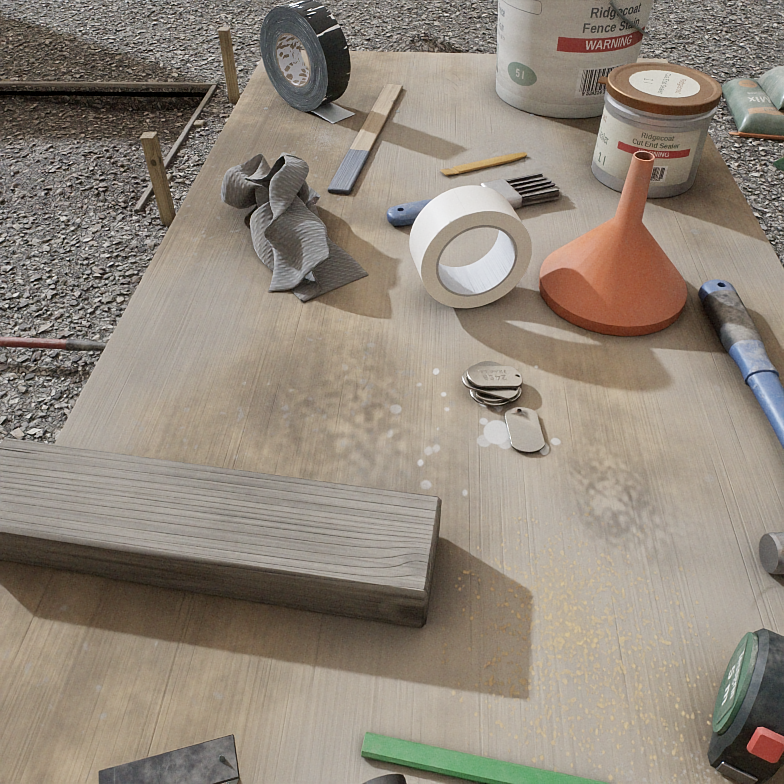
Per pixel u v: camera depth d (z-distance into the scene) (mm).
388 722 440
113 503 501
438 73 1175
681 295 711
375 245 814
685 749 426
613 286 687
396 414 626
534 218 853
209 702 449
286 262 762
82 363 1856
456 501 559
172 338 701
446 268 742
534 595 501
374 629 484
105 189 2623
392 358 678
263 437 608
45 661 468
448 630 483
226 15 3834
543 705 446
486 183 879
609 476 575
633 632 480
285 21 994
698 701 446
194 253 805
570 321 710
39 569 517
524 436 602
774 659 389
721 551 524
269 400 639
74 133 3004
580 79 1003
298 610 494
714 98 814
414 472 580
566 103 1030
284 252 755
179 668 465
